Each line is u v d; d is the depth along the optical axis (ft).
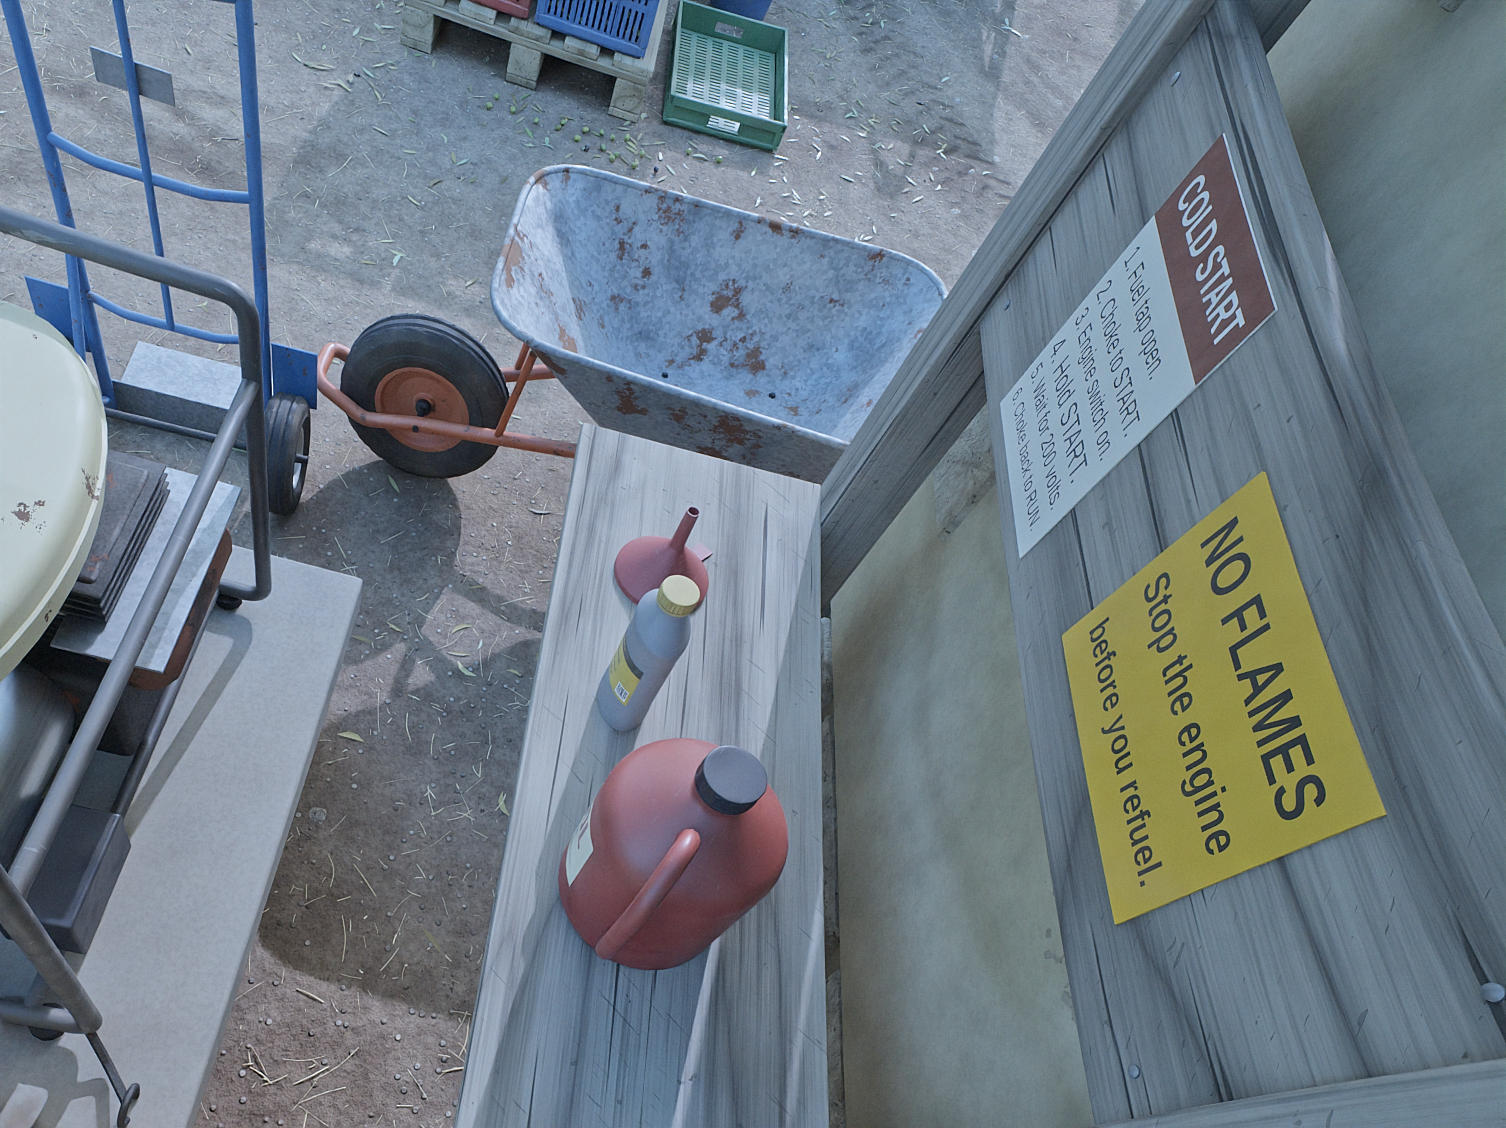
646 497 4.056
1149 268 2.514
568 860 2.946
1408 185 2.433
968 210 10.980
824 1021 3.039
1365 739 1.648
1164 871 1.947
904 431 3.720
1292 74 2.902
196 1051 4.028
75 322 6.300
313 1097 5.152
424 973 5.591
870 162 11.110
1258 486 1.983
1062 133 3.052
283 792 4.680
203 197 5.605
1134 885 2.011
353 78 9.983
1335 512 1.815
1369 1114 1.465
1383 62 2.624
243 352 3.776
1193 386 2.237
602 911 2.783
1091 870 2.145
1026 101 12.360
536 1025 2.856
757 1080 2.903
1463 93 2.389
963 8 13.234
